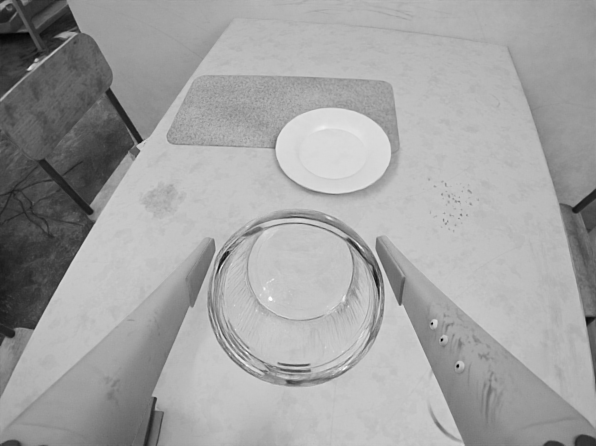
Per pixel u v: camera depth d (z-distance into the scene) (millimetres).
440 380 78
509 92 759
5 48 2625
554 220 552
